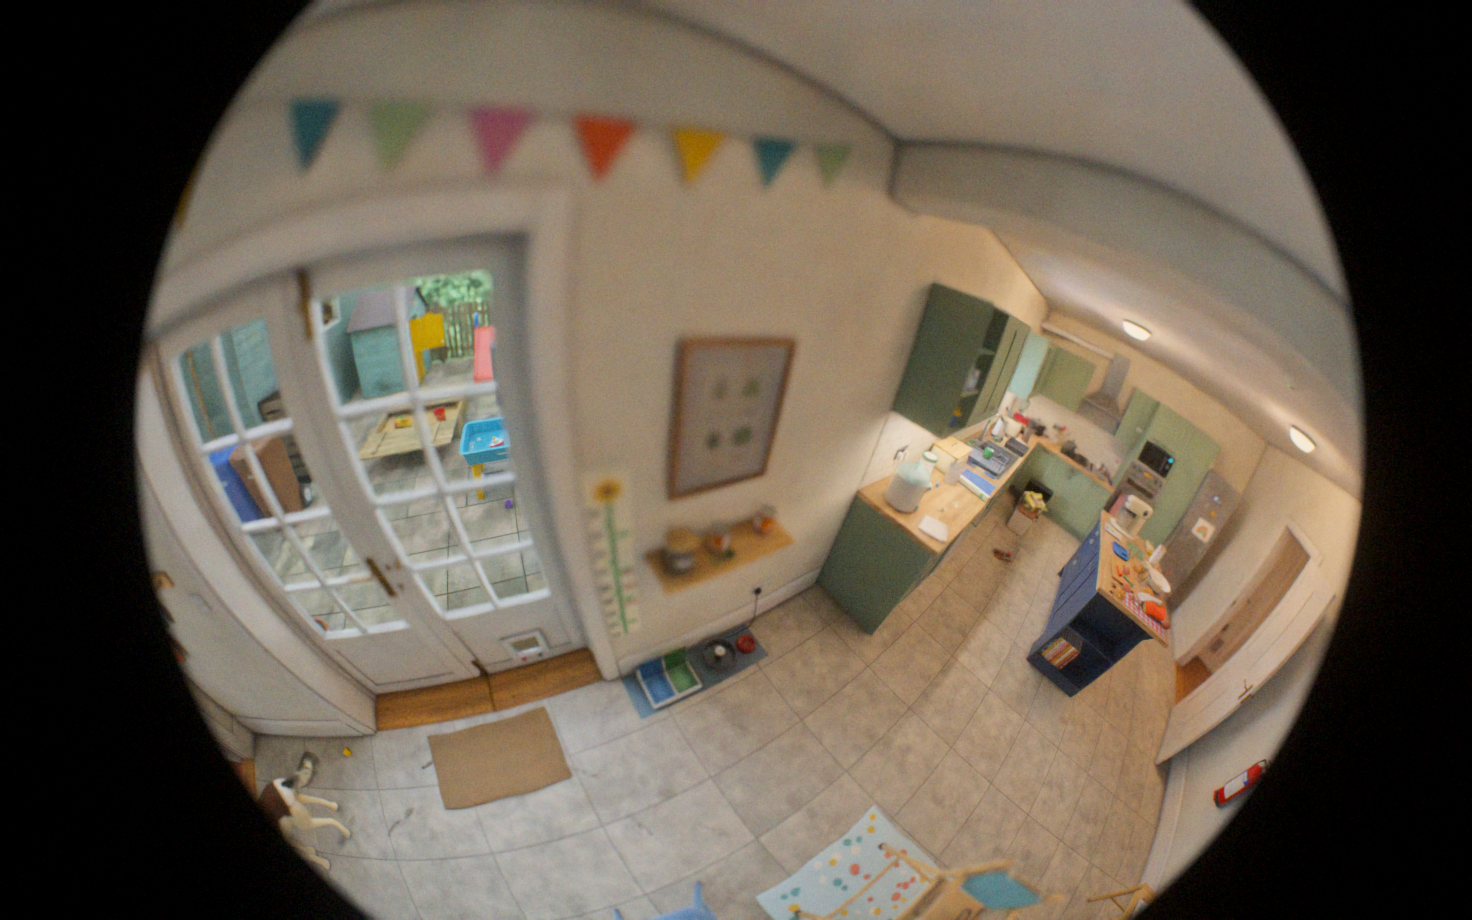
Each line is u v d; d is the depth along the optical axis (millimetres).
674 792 1077
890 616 2240
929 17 278
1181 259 345
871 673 1820
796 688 1700
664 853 783
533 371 700
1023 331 1782
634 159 585
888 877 678
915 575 1762
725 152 680
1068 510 3385
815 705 1611
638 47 425
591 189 573
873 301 1271
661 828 897
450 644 1084
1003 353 1683
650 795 1038
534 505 1098
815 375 1285
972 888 323
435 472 820
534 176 491
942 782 1138
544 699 1323
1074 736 1175
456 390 781
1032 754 1162
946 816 943
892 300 1340
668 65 483
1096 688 1474
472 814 623
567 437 812
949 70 421
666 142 597
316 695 413
